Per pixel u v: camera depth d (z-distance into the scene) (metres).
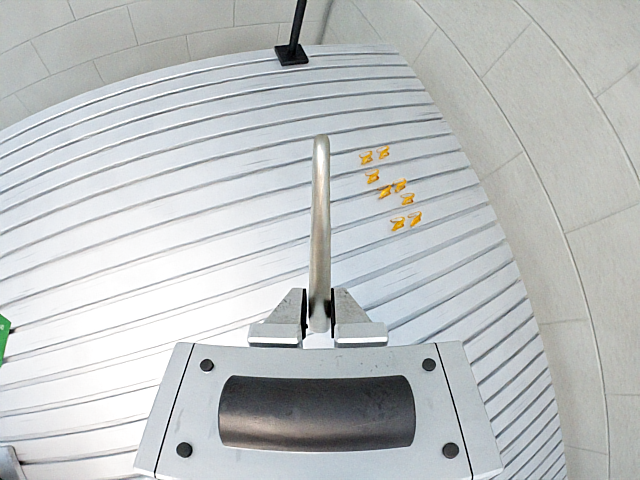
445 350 0.117
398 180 0.508
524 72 0.459
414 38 0.711
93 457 0.267
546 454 0.405
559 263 0.510
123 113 0.431
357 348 0.121
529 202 0.556
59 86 0.821
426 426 0.088
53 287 0.327
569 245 0.478
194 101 0.468
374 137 0.526
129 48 0.862
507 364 0.448
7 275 0.302
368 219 0.484
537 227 0.550
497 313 0.474
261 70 0.522
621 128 0.310
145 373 0.328
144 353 0.346
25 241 0.327
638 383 0.320
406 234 0.492
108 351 0.323
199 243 0.411
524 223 0.583
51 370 0.287
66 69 0.775
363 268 0.443
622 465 0.312
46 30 0.579
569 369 0.502
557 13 0.331
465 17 0.528
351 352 0.119
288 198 0.451
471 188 0.563
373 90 0.568
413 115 0.571
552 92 0.418
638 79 0.247
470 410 0.091
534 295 0.592
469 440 0.081
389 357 0.116
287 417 0.084
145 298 0.359
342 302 0.157
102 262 0.356
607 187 0.369
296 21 0.457
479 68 0.561
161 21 0.823
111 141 0.411
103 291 0.345
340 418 0.084
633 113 0.279
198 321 0.368
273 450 0.083
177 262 0.384
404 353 0.117
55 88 0.816
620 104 0.297
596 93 0.333
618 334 0.377
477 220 0.525
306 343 0.391
